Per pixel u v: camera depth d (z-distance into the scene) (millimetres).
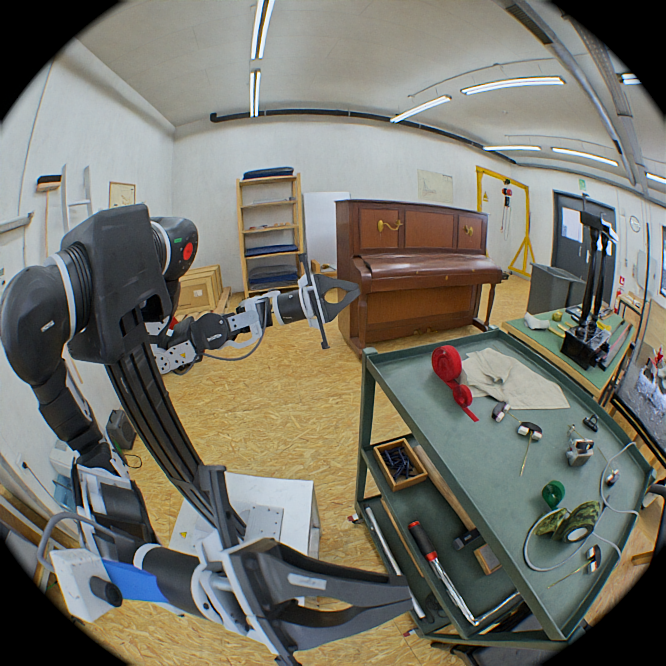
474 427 405
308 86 2251
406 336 2600
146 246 251
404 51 1202
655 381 337
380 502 886
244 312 448
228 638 245
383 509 853
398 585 68
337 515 1009
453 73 1434
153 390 305
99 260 171
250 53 1143
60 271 121
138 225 227
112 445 217
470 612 180
